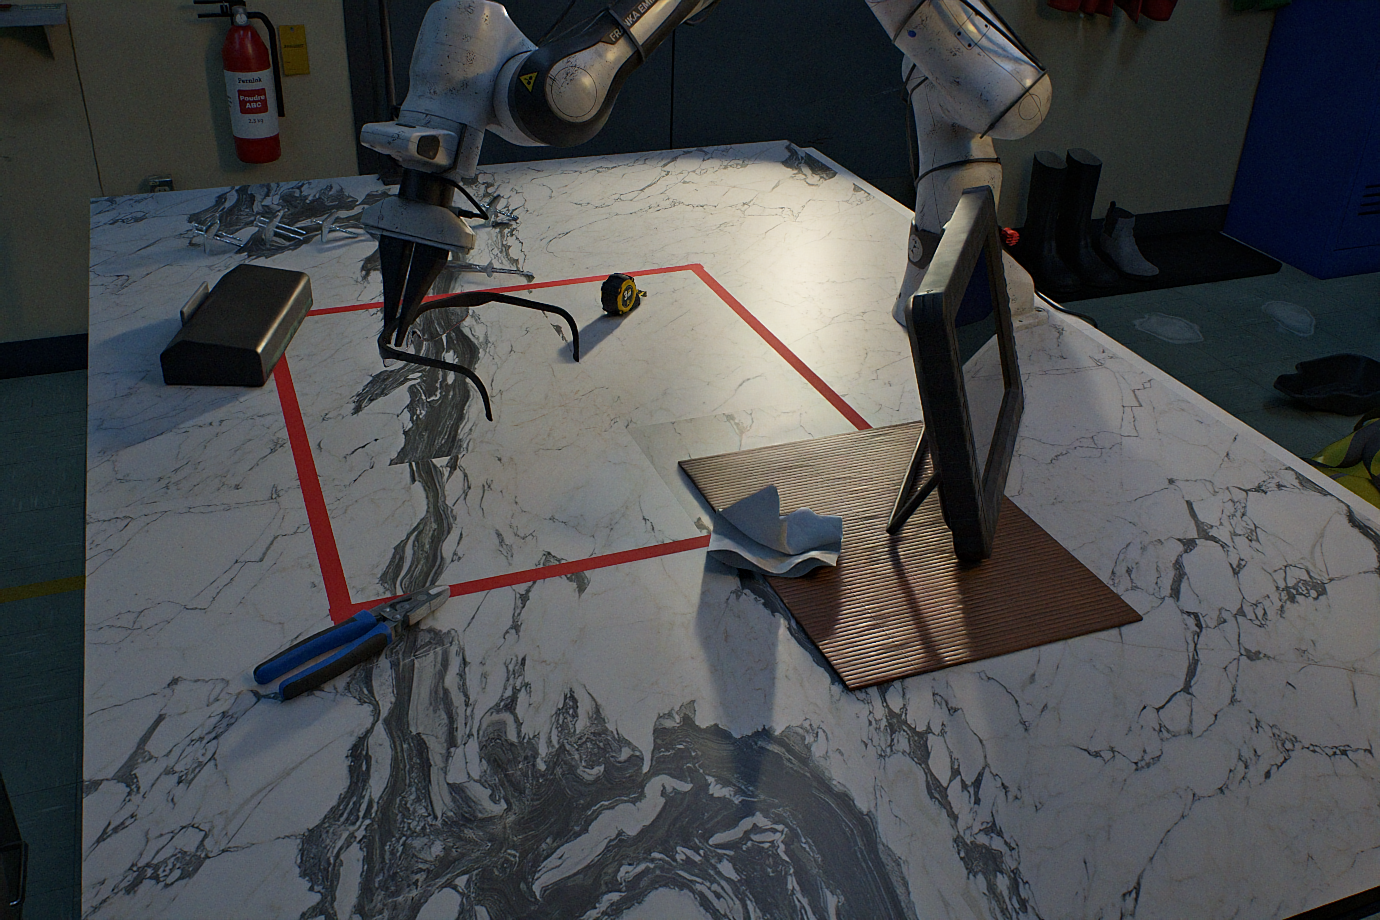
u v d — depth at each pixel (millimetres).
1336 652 1217
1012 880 964
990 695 1147
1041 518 1406
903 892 951
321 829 987
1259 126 4408
